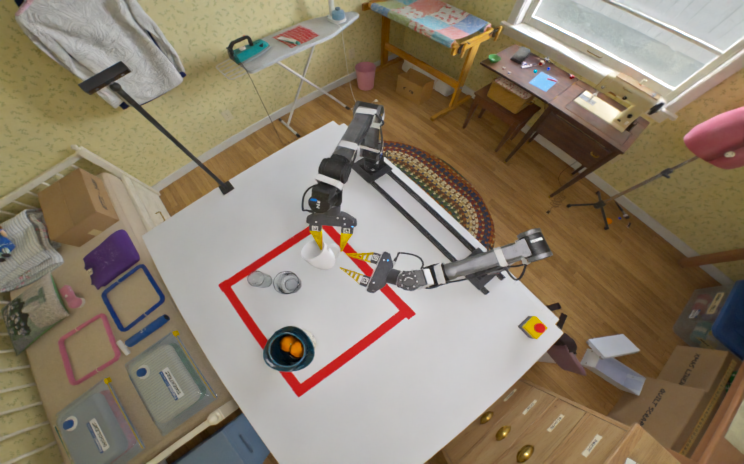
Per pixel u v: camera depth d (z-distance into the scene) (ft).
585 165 5.196
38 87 3.697
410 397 2.787
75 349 3.794
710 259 5.164
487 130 7.708
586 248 6.151
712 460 2.491
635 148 5.450
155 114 5.439
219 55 5.347
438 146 7.468
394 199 3.806
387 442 2.597
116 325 3.962
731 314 4.428
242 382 2.874
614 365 5.016
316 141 4.258
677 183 5.177
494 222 6.504
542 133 5.523
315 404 2.775
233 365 2.953
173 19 4.247
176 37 4.518
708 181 4.669
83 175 4.654
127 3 3.236
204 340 3.071
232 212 3.783
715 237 5.174
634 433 2.290
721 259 4.971
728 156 3.376
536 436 3.164
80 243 4.501
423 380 2.859
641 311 5.465
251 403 2.778
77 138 4.684
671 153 4.916
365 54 8.122
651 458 2.186
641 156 5.454
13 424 3.136
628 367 4.641
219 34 4.983
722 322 4.367
